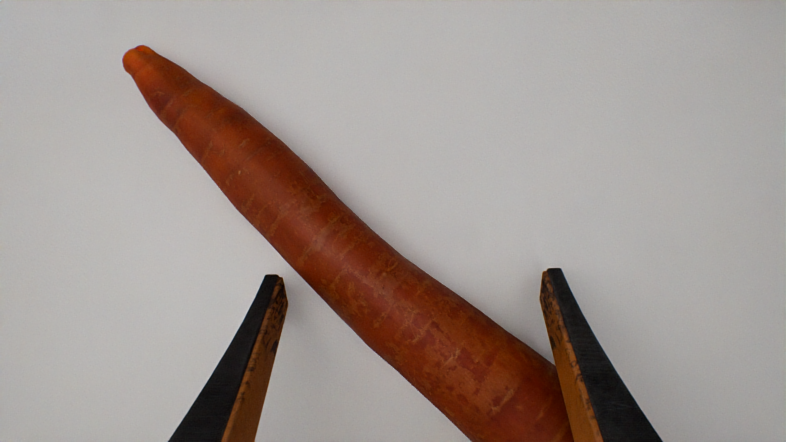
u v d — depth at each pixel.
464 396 0.133
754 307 0.158
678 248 0.160
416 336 0.135
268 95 0.166
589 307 0.159
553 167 0.163
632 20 0.168
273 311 0.140
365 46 0.167
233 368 0.121
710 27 0.167
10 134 0.166
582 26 0.168
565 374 0.123
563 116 0.165
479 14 0.168
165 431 0.156
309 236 0.140
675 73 0.166
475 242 0.161
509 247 0.161
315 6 0.169
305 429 0.156
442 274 0.160
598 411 0.106
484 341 0.135
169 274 0.161
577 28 0.168
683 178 0.163
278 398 0.157
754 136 0.164
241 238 0.162
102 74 0.167
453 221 0.162
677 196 0.162
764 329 0.158
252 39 0.168
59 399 0.157
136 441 0.156
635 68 0.166
